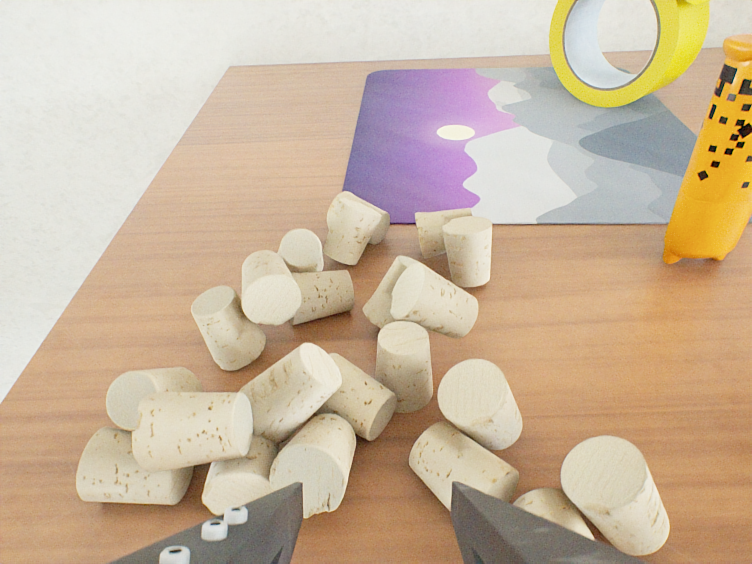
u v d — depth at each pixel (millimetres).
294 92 510
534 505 157
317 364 177
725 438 195
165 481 170
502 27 571
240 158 396
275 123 449
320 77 544
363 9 557
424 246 275
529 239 301
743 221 256
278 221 324
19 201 683
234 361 224
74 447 200
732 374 219
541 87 496
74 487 187
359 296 265
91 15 554
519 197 336
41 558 168
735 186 242
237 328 218
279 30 567
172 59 582
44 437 204
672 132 407
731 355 227
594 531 170
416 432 201
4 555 169
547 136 408
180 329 250
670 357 227
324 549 167
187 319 255
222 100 497
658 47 398
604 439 160
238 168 383
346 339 241
